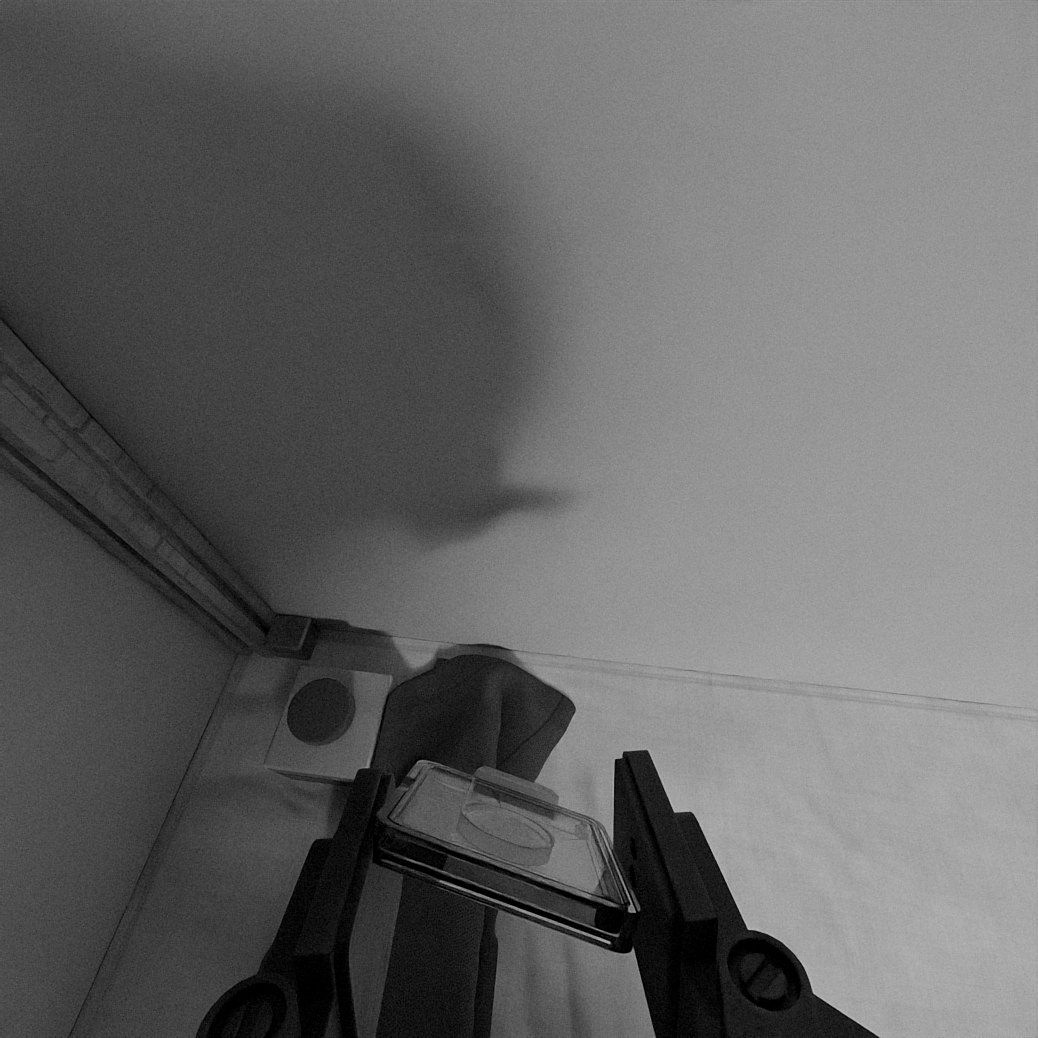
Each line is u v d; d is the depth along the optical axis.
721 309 0.170
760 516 0.258
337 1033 0.078
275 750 0.351
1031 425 0.195
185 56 0.131
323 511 0.299
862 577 0.293
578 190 0.146
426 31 0.122
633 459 0.234
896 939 0.342
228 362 0.213
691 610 0.350
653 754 0.404
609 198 0.147
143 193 0.160
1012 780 0.397
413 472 0.260
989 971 0.334
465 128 0.137
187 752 0.390
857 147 0.131
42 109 0.145
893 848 0.371
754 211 0.146
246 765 0.394
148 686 0.344
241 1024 0.071
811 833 0.376
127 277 0.186
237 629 0.389
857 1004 0.324
